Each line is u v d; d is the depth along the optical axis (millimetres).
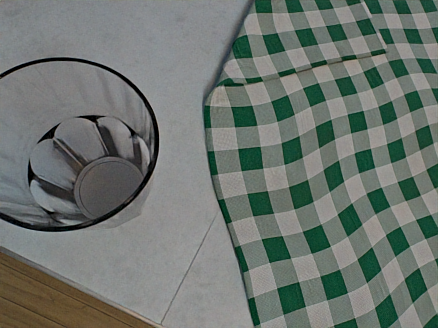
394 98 339
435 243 305
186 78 286
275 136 292
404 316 278
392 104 336
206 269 248
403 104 340
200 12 308
